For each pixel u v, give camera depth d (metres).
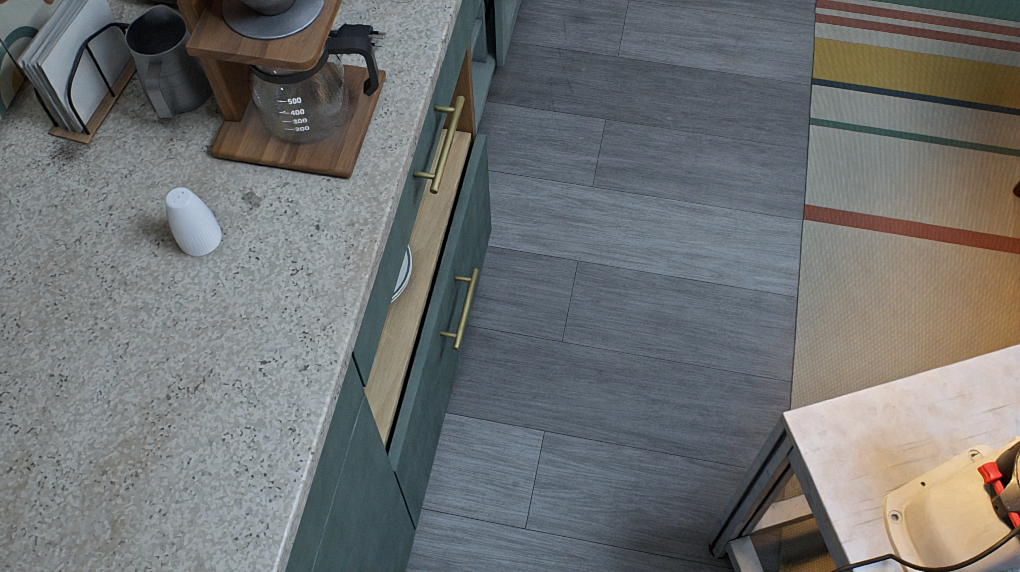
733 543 1.596
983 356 1.249
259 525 0.876
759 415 1.857
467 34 1.382
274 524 0.876
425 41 1.161
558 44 2.330
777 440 1.261
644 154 2.165
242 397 0.938
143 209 1.047
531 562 1.726
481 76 2.208
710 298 1.984
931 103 2.222
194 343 0.967
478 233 1.797
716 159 2.156
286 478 0.897
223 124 1.085
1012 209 2.076
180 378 0.948
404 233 1.203
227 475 0.899
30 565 0.860
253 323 0.977
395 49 1.155
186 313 0.984
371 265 1.010
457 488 1.795
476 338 1.946
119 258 1.017
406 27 1.173
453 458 1.824
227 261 1.013
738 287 1.995
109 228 1.036
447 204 1.602
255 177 1.066
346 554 1.181
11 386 0.946
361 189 1.056
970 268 2.005
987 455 1.102
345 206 1.045
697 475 1.801
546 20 2.369
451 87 1.335
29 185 1.066
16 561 0.861
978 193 2.098
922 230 2.053
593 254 2.039
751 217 2.079
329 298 0.990
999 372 1.238
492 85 2.270
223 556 0.862
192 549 0.865
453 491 1.792
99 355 0.962
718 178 2.130
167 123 1.105
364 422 1.160
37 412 0.932
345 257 1.014
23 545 0.869
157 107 1.054
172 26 1.087
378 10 1.187
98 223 1.039
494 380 1.901
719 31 2.344
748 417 1.855
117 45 1.119
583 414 1.863
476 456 1.825
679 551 1.732
